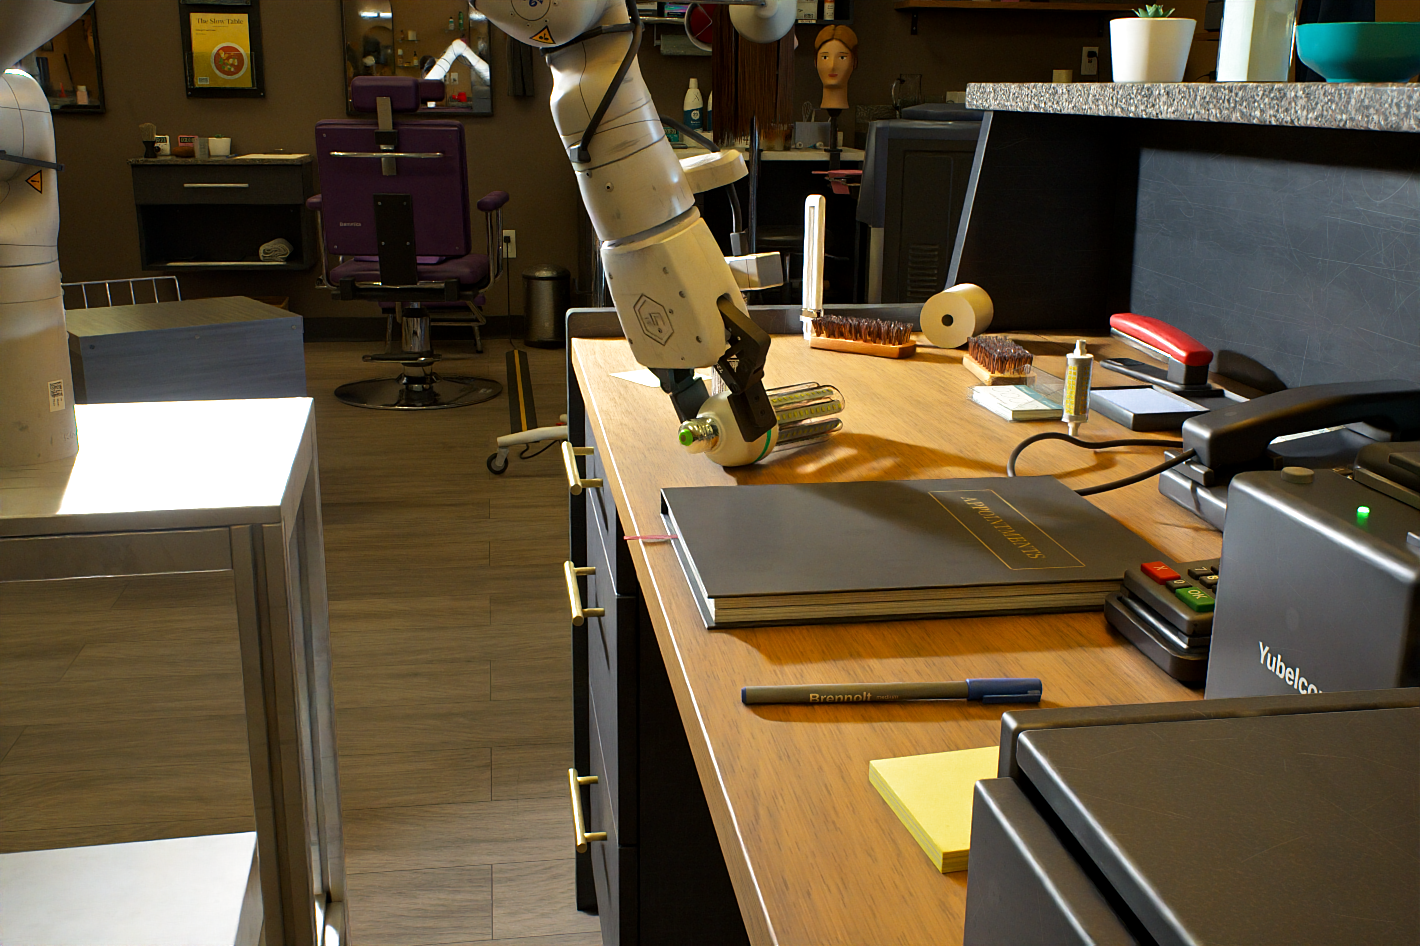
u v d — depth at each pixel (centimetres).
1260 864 34.6
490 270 467.9
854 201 555.8
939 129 305.4
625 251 99.3
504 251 583.7
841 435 118.4
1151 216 159.2
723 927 138.7
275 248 550.1
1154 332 139.5
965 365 146.2
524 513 353.0
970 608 78.3
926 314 158.2
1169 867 34.4
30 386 120.2
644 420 123.0
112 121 548.6
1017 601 78.6
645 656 129.6
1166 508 98.7
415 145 436.5
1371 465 61.1
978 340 144.8
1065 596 79.0
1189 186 150.4
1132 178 163.6
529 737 232.1
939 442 116.4
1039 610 78.5
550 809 209.2
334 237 448.5
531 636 274.5
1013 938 38.8
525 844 199.5
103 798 211.1
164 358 308.3
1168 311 155.9
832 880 52.0
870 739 63.3
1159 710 43.1
